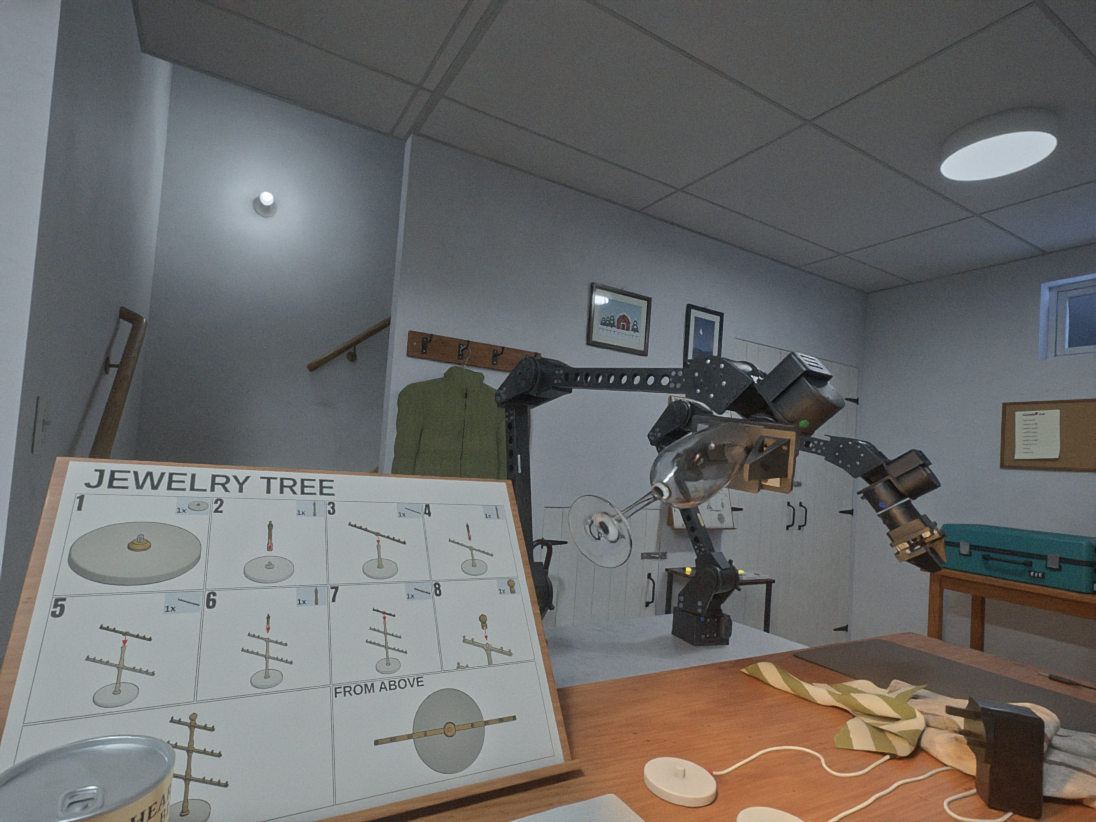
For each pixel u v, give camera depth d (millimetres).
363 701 474
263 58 1824
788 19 1523
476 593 576
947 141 1980
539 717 535
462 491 637
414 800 440
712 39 1609
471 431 2197
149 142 2166
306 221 2950
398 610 530
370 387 3111
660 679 776
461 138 2205
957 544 2703
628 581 2704
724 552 3023
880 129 1965
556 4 1525
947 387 3220
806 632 3361
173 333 2661
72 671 400
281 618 480
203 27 1708
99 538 452
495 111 2017
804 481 3353
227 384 2771
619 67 1748
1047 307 2932
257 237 2837
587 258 2591
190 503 497
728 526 2911
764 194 2473
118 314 1848
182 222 2680
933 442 3259
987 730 512
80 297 1341
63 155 1114
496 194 2366
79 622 417
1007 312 3007
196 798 393
